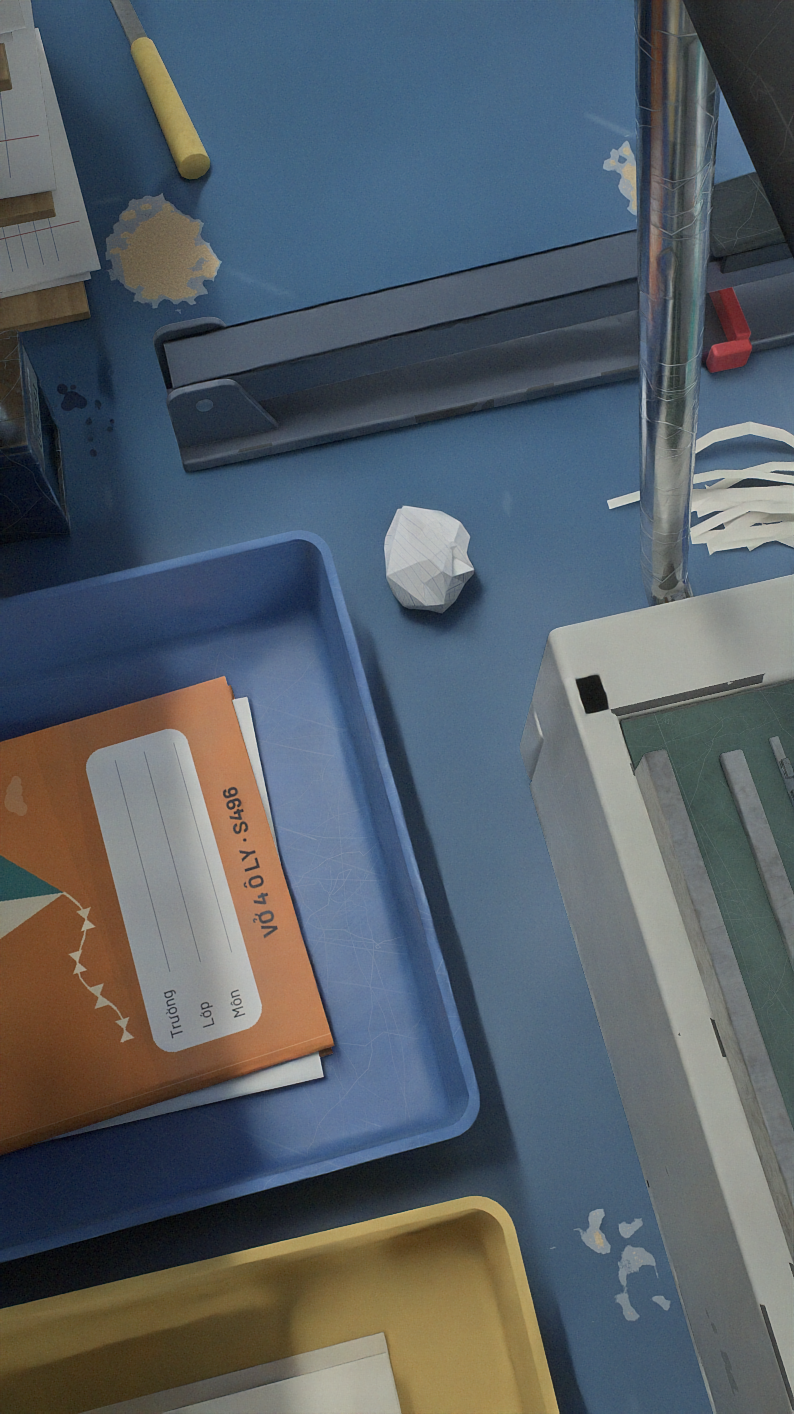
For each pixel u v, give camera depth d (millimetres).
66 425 668
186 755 591
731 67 199
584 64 749
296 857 586
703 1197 445
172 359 620
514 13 763
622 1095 547
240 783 586
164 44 756
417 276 699
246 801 583
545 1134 547
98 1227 475
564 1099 552
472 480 656
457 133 732
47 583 637
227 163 726
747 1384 443
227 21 762
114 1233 535
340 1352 514
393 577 601
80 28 760
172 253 705
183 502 652
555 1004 566
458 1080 507
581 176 721
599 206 714
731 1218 415
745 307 678
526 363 666
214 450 650
